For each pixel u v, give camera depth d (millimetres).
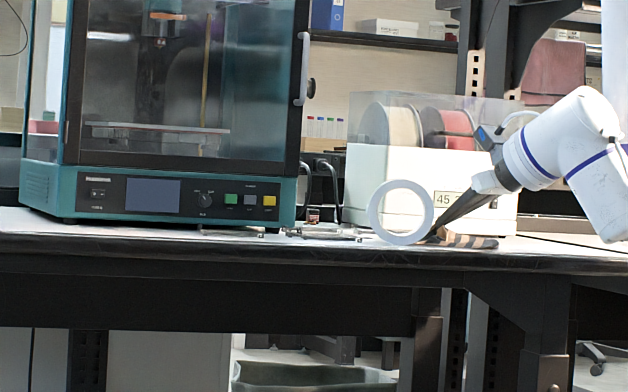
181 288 2956
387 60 7112
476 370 3292
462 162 2866
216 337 3138
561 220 3266
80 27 2418
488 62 3346
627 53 2456
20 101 6567
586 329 3245
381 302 3090
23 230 2251
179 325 2958
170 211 2493
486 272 2553
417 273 2518
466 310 3236
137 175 2473
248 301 3000
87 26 2422
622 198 2329
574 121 2347
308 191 2943
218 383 3145
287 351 6978
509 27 3231
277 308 3020
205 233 2447
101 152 2441
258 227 2750
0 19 6532
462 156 2865
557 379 2600
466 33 3212
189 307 2963
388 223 2830
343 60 7043
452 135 2823
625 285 2940
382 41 6801
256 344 6984
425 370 3100
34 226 2361
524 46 3194
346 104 7060
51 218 2605
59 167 2434
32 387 3021
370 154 2905
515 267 2489
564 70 3700
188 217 2505
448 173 2859
